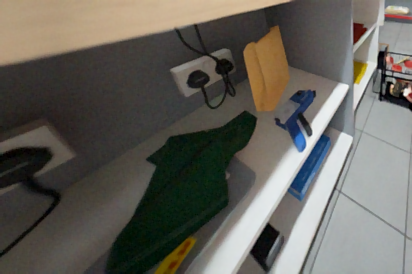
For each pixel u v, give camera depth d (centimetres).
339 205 67.0
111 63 44.1
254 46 54.0
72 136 41.0
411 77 144.6
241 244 31.6
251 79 54.7
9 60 9.8
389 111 110.3
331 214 64.6
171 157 45.3
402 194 69.9
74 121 40.9
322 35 70.9
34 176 31.2
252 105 63.0
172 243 30.9
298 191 59.0
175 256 30.5
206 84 53.0
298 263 48.5
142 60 48.6
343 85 73.1
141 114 49.8
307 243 51.8
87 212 37.3
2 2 9.5
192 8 16.2
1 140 29.7
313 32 72.8
